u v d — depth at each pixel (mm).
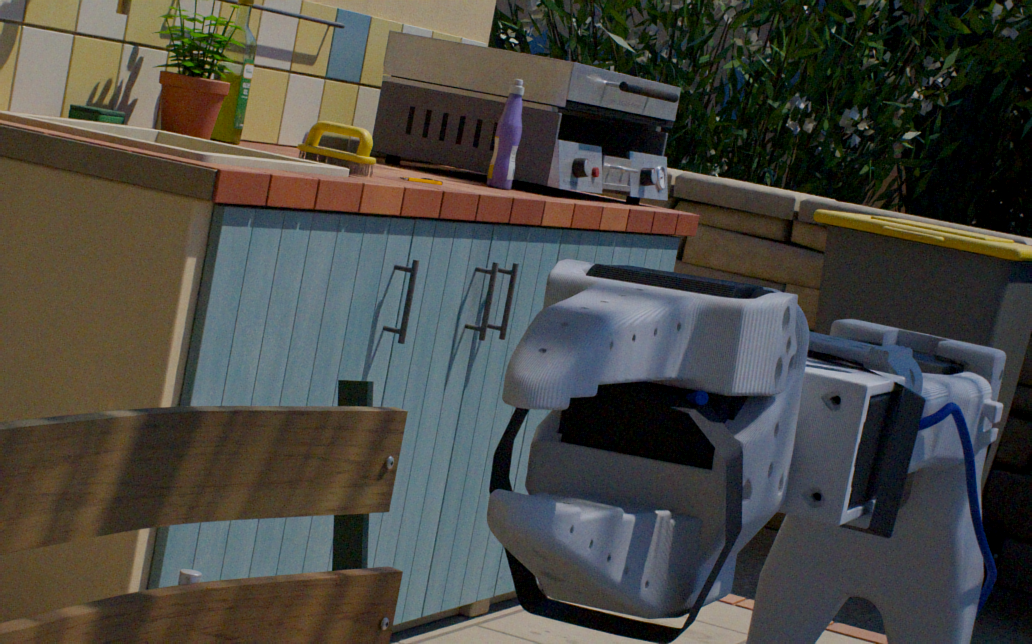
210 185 3485
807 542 699
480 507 4673
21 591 3645
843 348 557
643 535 438
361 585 1445
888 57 9110
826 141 8476
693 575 452
